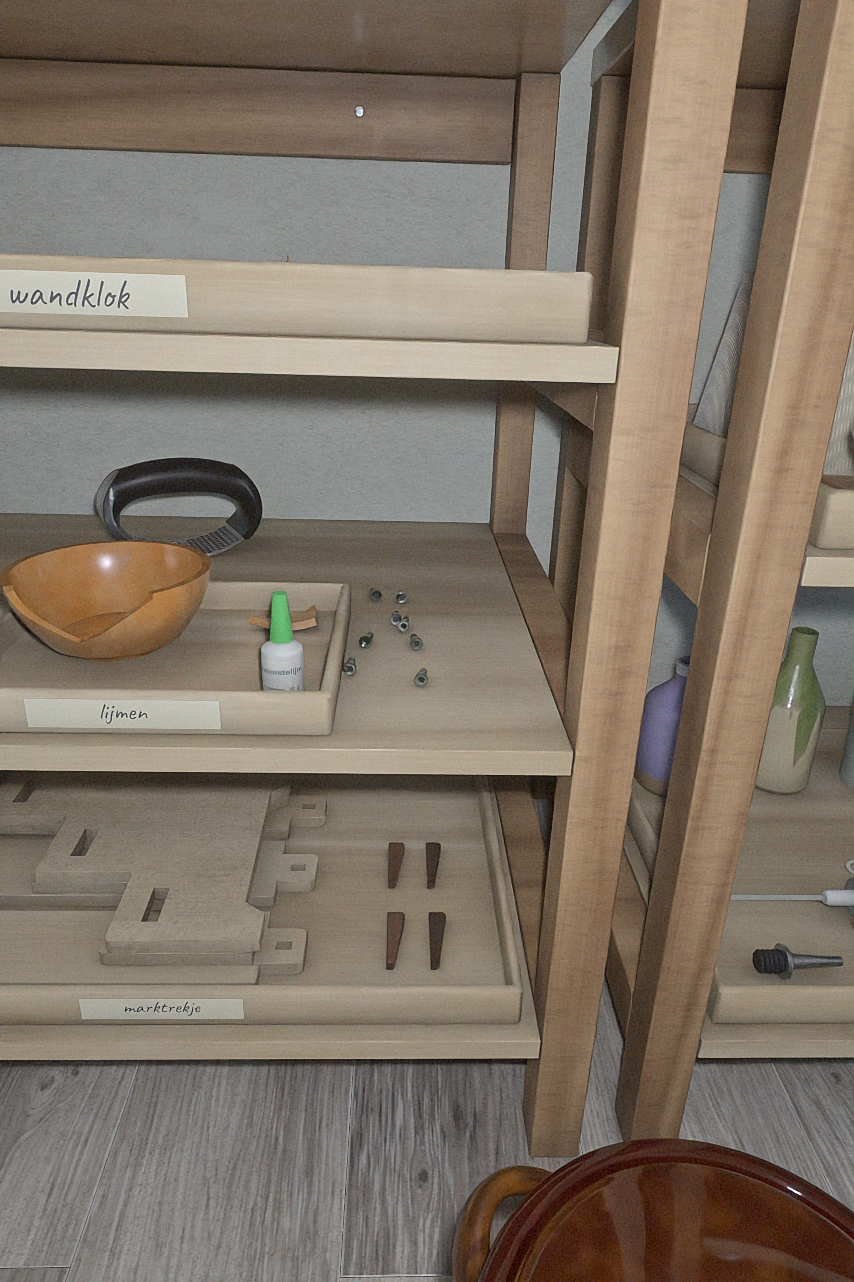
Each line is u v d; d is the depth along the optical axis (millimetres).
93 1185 643
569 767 526
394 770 523
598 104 829
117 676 589
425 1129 694
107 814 798
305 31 709
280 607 529
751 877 795
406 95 840
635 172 406
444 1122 700
